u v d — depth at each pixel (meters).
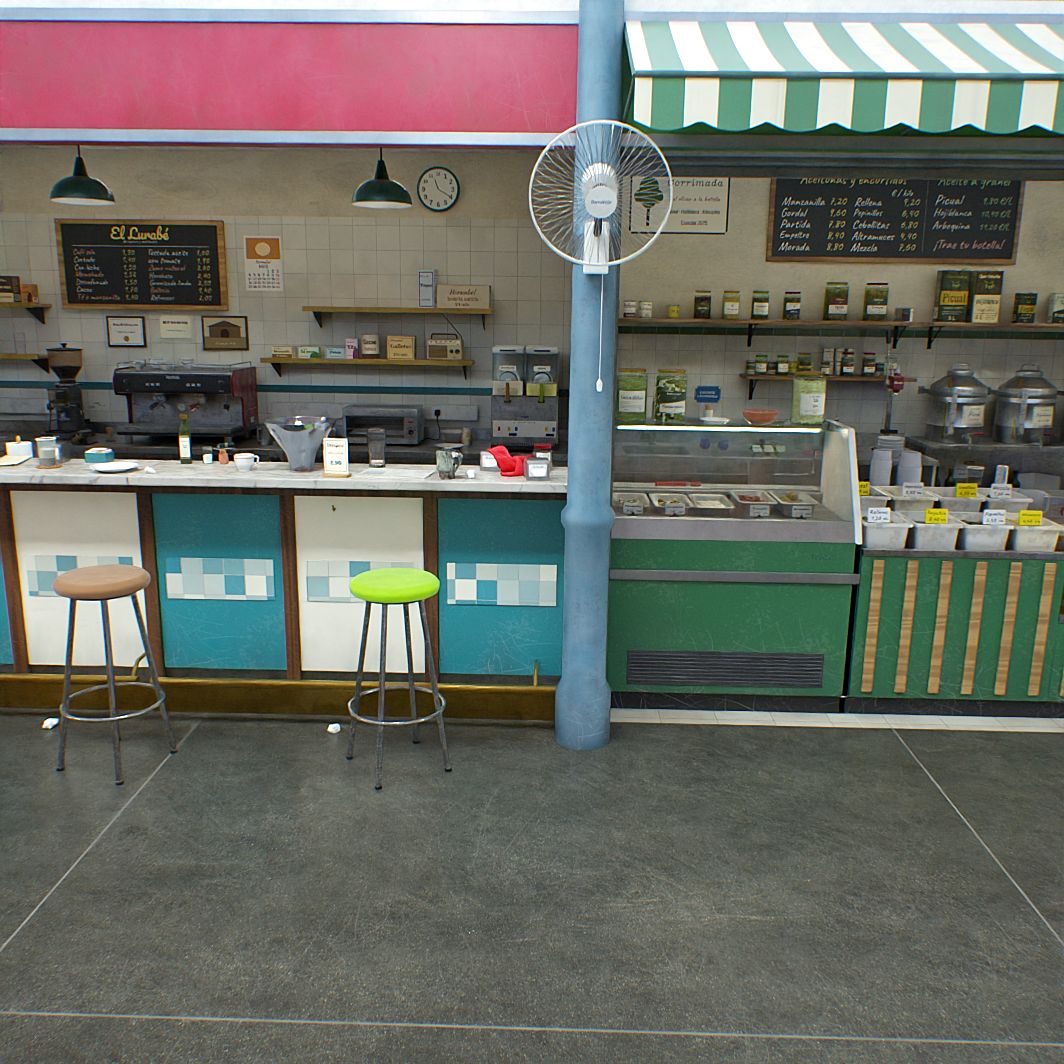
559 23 3.577
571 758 3.957
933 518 4.210
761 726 4.285
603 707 4.023
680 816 3.516
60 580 3.616
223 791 3.651
